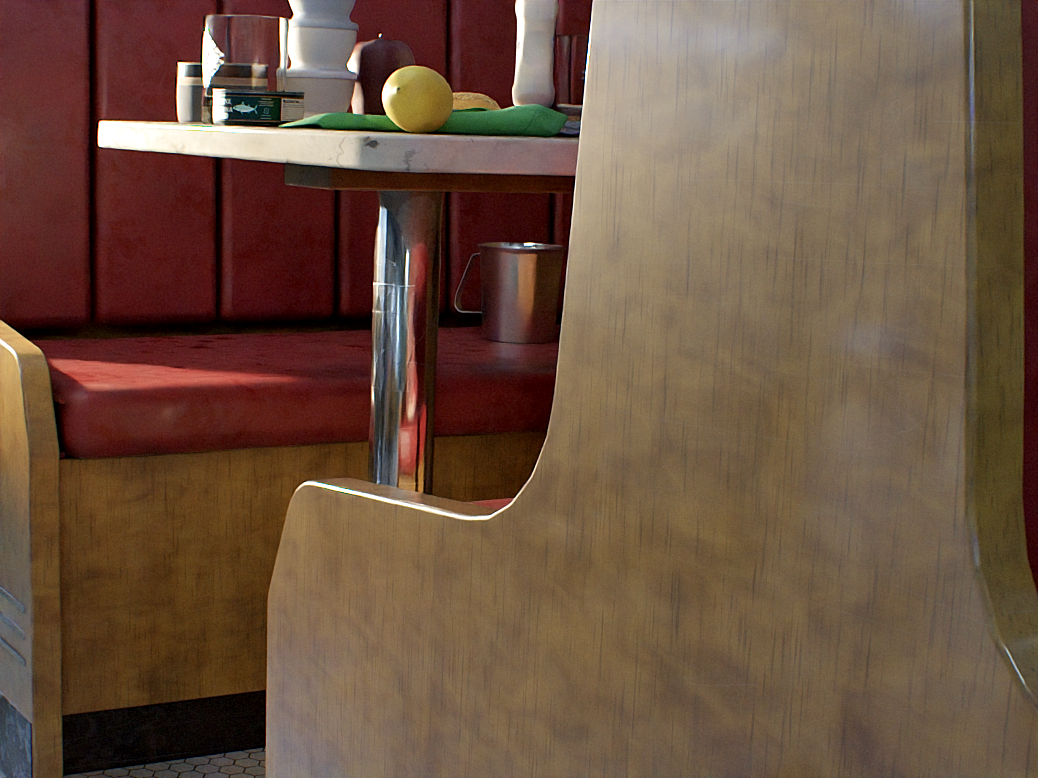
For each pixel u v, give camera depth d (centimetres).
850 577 82.1
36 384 191.7
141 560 202.5
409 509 117.7
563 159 142.2
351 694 126.2
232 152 157.5
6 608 199.9
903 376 78.7
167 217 238.4
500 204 265.2
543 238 269.5
